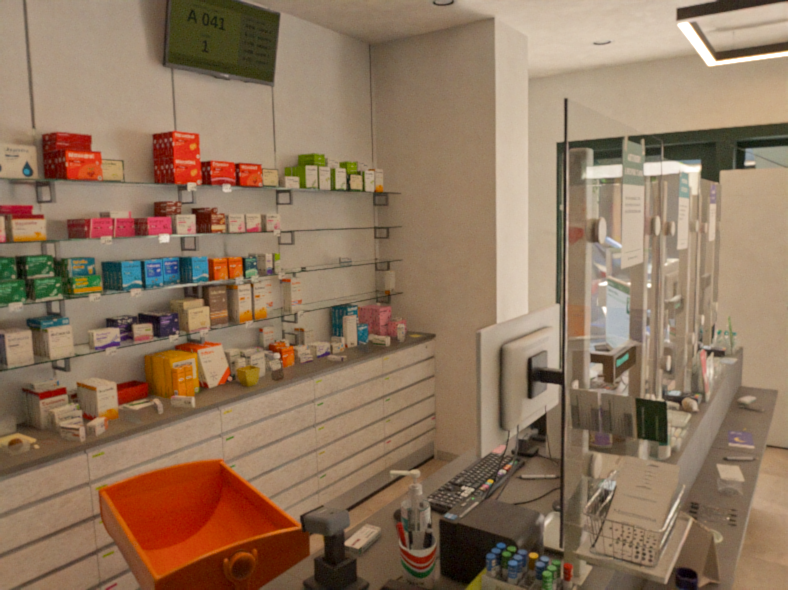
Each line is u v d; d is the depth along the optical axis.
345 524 1.327
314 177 3.625
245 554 1.751
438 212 4.236
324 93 3.990
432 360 4.355
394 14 3.752
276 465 3.131
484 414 1.526
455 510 1.404
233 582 1.774
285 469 3.186
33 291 2.376
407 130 4.306
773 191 4.310
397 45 4.276
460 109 4.053
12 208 2.344
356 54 4.238
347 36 4.150
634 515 1.262
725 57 4.229
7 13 2.418
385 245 4.524
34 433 2.406
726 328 4.582
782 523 3.383
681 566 1.727
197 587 1.708
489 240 4.038
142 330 2.778
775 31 4.206
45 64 2.551
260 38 3.315
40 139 2.553
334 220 4.134
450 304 4.261
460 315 4.225
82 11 2.667
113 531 2.074
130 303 2.934
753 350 4.493
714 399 2.673
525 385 1.657
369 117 4.393
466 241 4.136
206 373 3.031
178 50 2.983
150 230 2.766
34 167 2.436
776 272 4.354
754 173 4.366
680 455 2.043
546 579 1.091
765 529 3.325
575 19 3.911
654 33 4.235
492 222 4.011
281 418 3.145
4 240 2.255
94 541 2.338
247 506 2.295
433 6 3.616
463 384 4.272
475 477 1.856
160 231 2.809
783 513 3.496
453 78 4.057
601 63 5.059
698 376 2.757
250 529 2.247
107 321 2.782
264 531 2.169
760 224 4.379
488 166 3.983
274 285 3.709
